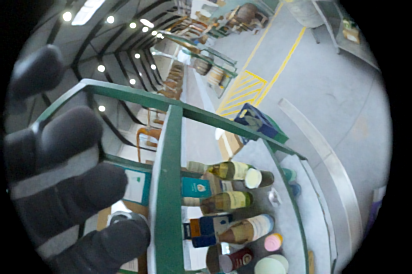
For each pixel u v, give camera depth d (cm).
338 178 41.6
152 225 10.6
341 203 25.9
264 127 90.3
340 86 38.7
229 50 320.1
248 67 208.6
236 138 119.9
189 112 34.2
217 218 42.5
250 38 207.0
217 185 48.3
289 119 110.3
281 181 30.0
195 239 17.7
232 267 20.0
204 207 50.5
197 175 67.5
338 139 46.1
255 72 185.0
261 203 34.4
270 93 145.9
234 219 43.5
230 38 331.2
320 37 40.7
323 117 65.0
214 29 340.9
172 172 17.1
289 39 97.0
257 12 126.8
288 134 109.2
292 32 86.0
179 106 32.5
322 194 46.1
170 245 9.3
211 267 39.8
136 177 39.8
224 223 41.6
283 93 121.8
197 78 700.1
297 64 94.0
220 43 432.8
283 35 107.0
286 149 55.2
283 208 25.2
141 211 27.4
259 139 45.1
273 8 102.1
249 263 23.4
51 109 10.1
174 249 9.1
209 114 36.6
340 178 36.4
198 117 35.8
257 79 178.1
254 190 39.9
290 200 24.2
